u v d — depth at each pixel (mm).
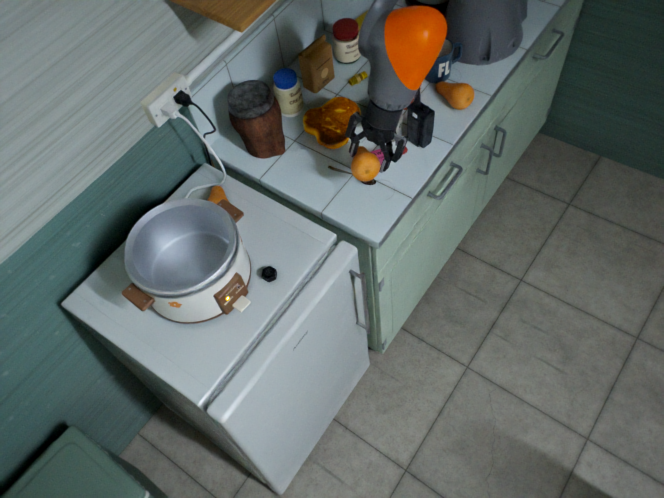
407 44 1162
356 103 1711
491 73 1719
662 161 2387
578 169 2512
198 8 1282
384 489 1926
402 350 2162
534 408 2016
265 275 1414
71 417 1755
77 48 1220
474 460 1948
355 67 1789
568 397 2026
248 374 1312
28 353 1497
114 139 1400
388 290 1764
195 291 1254
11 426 1572
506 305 2219
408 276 1865
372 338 2009
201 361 1335
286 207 1541
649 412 1982
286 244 1478
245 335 1357
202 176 1620
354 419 2049
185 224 1427
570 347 2115
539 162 2551
